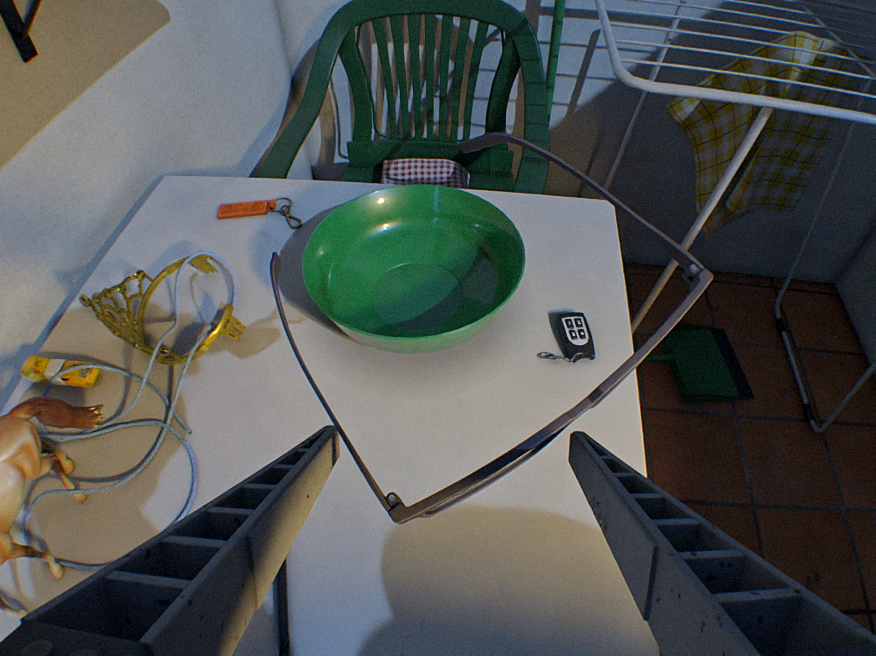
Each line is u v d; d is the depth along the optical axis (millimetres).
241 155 1100
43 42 545
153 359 503
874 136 1200
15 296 562
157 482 465
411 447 492
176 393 513
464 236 638
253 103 1122
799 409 1319
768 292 1591
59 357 557
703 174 966
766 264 1598
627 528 115
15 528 429
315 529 441
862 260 1470
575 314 580
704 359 1423
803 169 893
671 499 120
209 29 904
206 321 591
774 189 924
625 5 1074
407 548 432
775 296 1580
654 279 1625
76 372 518
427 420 510
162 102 805
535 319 590
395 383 537
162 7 759
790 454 1237
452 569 421
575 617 395
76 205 649
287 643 377
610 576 415
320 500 458
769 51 765
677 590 89
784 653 79
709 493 1181
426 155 1275
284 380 539
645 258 1651
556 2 1040
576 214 708
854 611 988
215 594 85
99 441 491
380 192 621
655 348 1454
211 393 529
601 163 1403
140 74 738
